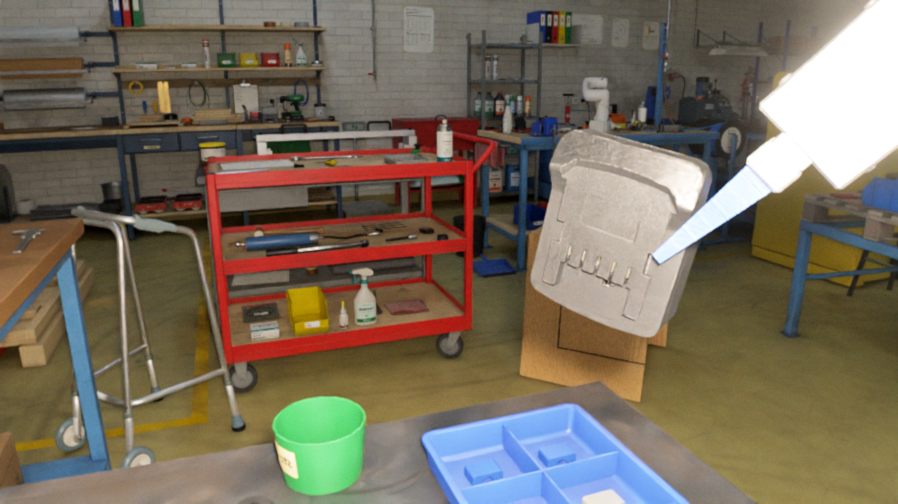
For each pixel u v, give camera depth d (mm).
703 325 3153
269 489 500
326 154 2903
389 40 5902
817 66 215
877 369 2631
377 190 6230
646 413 2318
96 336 3031
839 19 7788
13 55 4871
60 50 4983
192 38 5312
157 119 5255
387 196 6280
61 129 4754
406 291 3094
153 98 5322
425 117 6214
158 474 517
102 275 4009
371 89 5960
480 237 4371
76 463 1703
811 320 3199
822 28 7722
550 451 530
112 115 5242
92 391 1669
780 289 3688
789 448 2071
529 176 6781
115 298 3576
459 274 4017
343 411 548
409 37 5959
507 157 6163
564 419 573
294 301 2748
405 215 3114
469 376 2628
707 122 4767
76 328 1616
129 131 4685
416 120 5691
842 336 2988
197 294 3647
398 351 2875
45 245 1341
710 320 3218
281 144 5045
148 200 5040
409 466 532
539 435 566
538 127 3888
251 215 5816
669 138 4204
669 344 2929
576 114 6792
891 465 1953
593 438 542
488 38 6234
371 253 2493
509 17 6255
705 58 7202
